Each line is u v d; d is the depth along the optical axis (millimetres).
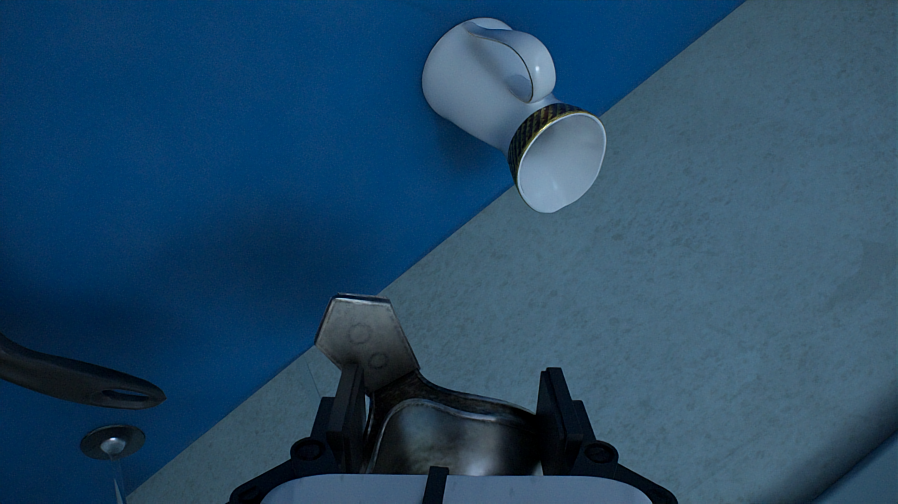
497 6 346
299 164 362
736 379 444
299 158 359
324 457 161
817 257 450
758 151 514
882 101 471
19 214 290
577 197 337
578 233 569
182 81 288
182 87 290
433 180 428
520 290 573
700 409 448
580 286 544
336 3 298
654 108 588
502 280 587
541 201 330
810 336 428
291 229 398
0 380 361
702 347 467
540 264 575
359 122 361
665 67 603
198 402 484
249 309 434
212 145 323
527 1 352
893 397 379
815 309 435
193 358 442
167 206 337
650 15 408
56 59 247
